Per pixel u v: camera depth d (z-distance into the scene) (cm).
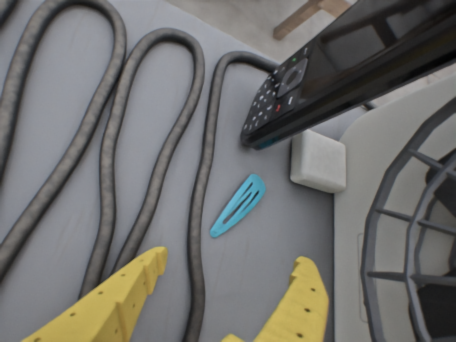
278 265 15.5
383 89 8.7
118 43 14.0
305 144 16.8
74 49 13.6
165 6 16.7
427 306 10.2
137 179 13.3
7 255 9.9
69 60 13.3
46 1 12.9
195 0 118.6
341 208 17.6
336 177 17.1
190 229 13.2
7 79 11.4
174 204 13.8
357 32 10.2
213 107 15.5
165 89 15.2
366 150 17.0
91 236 11.8
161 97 15.0
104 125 13.3
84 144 12.1
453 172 8.5
